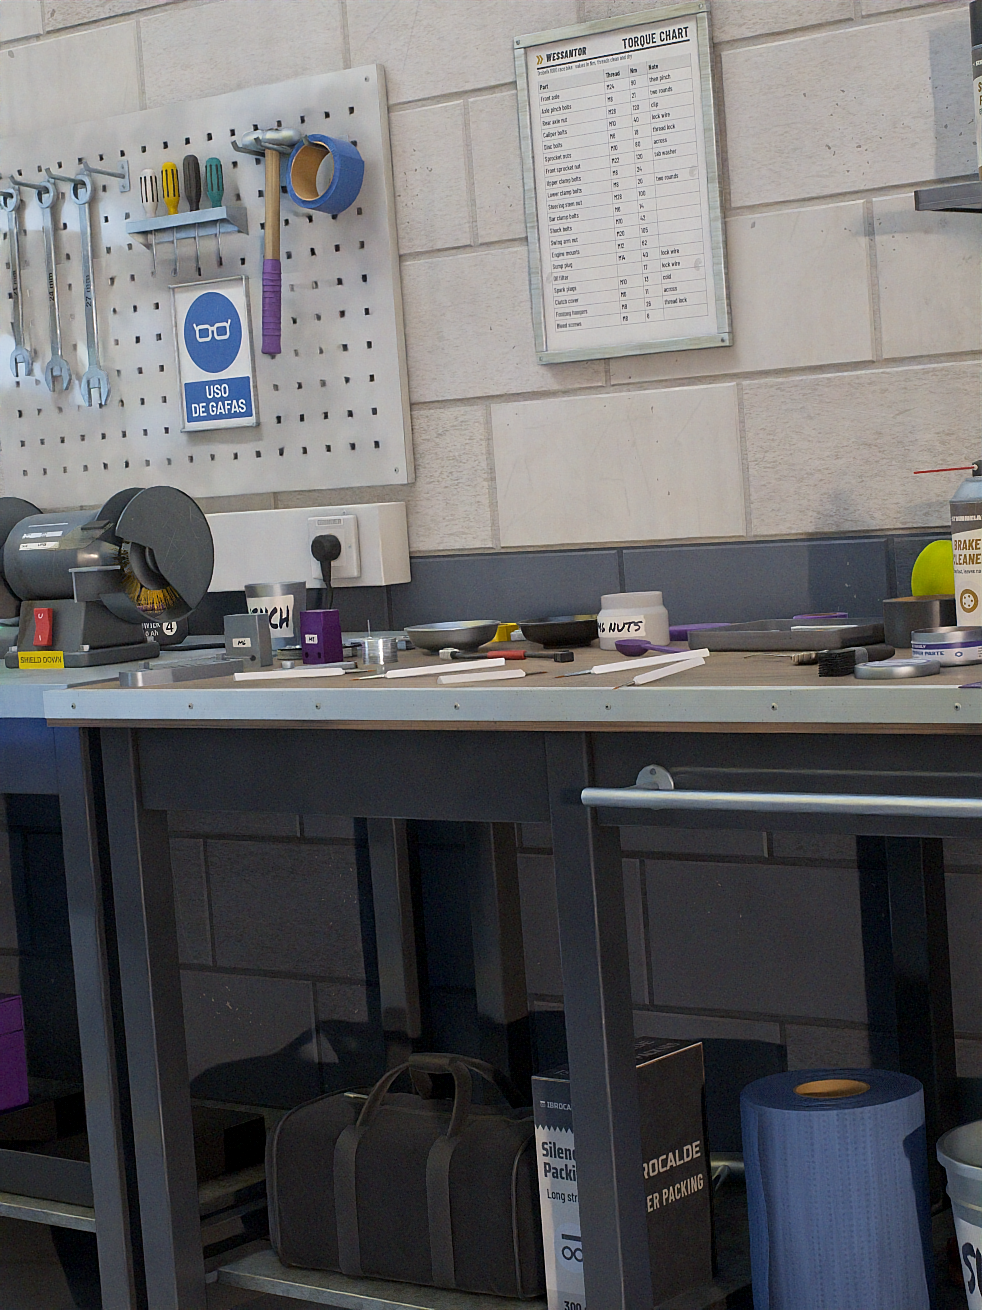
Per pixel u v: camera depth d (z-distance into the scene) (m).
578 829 2.627
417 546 3.667
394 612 3.705
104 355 3.987
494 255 3.532
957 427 3.128
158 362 3.917
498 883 3.518
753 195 3.271
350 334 3.677
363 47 3.638
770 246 3.263
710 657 2.820
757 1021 3.394
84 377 3.990
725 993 3.418
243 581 3.794
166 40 3.869
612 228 3.397
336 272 3.681
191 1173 3.084
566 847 2.638
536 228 3.467
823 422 3.241
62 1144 3.744
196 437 3.883
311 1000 3.883
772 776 2.489
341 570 3.661
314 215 3.696
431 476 3.638
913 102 3.121
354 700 2.732
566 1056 3.592
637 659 2.728
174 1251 3.062
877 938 3.267
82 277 4.000
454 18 3.535
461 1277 2.939
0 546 3.543
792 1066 3.364
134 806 3.024
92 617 3.422
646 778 2.577
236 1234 3.392
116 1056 3.225
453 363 3.594
